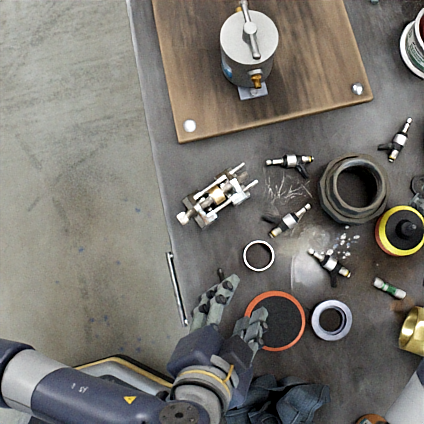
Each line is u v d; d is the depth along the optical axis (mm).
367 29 1021
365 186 914
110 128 1779
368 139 944
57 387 521
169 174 898
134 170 1735
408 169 929
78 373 545
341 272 847
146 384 1278
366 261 867
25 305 1545
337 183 913
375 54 1004
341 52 979
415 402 486
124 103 1814
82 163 1729
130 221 1674
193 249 856
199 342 589
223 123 917
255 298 821
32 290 1565
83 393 514
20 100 1787
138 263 1628
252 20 860
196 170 904
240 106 930
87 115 1788
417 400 486
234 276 736
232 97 934
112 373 1278
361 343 817
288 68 961
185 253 852
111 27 1909
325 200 843
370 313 836
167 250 1651
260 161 917
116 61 1865
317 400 741
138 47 975
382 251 874
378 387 792
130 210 1687
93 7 1932
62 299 1565
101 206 1684
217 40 970
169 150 912
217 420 534
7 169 1698
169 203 880
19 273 1580
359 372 800
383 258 870
